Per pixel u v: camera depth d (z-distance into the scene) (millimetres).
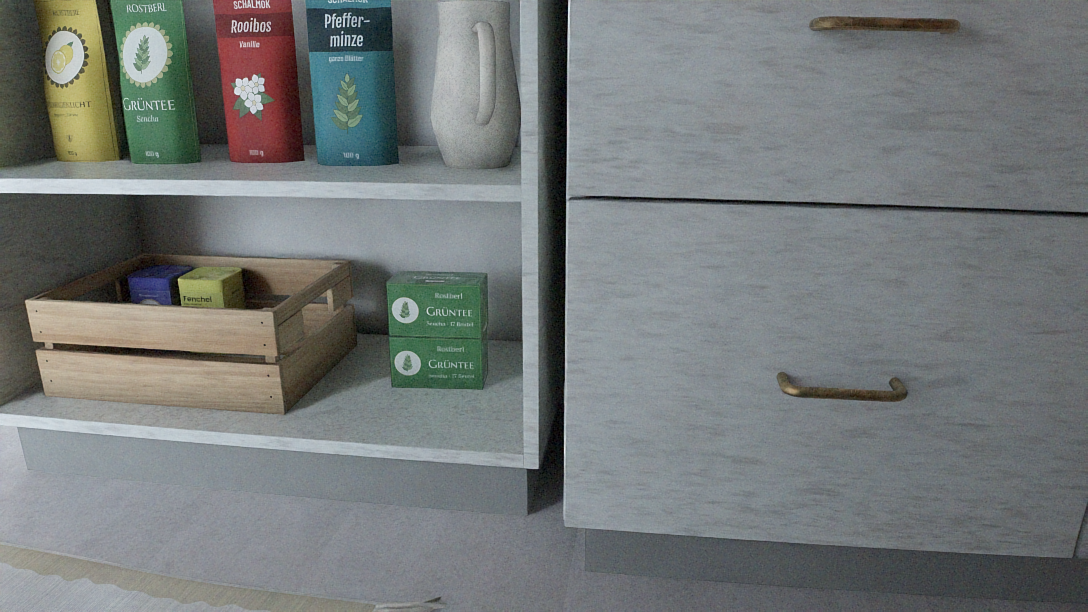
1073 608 780
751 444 718
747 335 687
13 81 997
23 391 1042
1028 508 701
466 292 1019
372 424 961
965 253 639
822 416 700
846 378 686
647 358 706
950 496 708
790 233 654
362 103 922
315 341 1069
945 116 609
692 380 707
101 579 821
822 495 725
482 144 899
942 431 689
